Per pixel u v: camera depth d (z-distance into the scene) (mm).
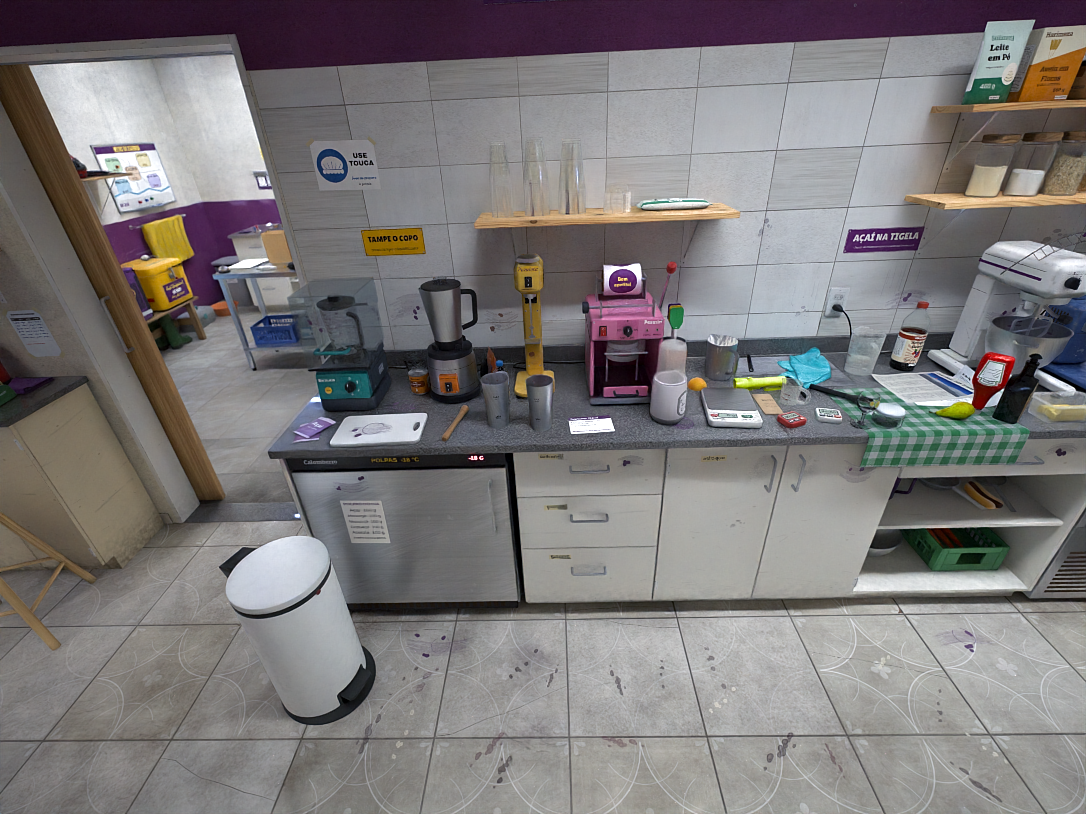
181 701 1858
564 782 1580
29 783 1641
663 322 1674
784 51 1636
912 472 1707
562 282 2026
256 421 3640
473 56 1657
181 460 2720
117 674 1963
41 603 2281
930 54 1634
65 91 4207
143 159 4975
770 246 1944
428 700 1823
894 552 2195
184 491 2732
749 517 1818
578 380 2014
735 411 1704
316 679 1690
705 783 1562
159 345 4893
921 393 1806
